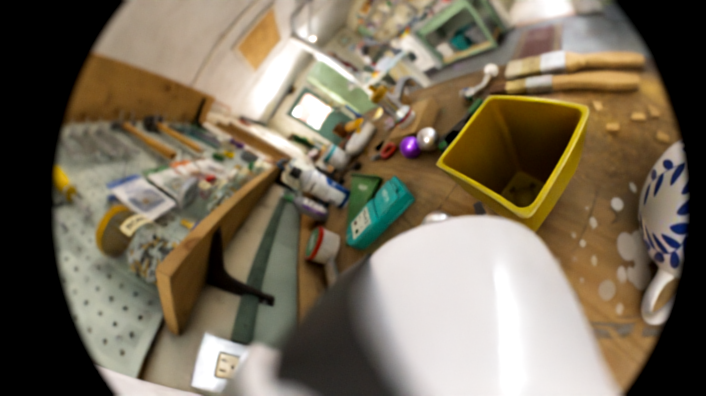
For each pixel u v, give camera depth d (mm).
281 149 1879
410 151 290
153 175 184
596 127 67
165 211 173
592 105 69
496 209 100
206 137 559
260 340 177
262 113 2844
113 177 101
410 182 295
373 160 481
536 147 100
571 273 68
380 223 275
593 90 65
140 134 196
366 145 606
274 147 1833
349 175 598
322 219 571
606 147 58
